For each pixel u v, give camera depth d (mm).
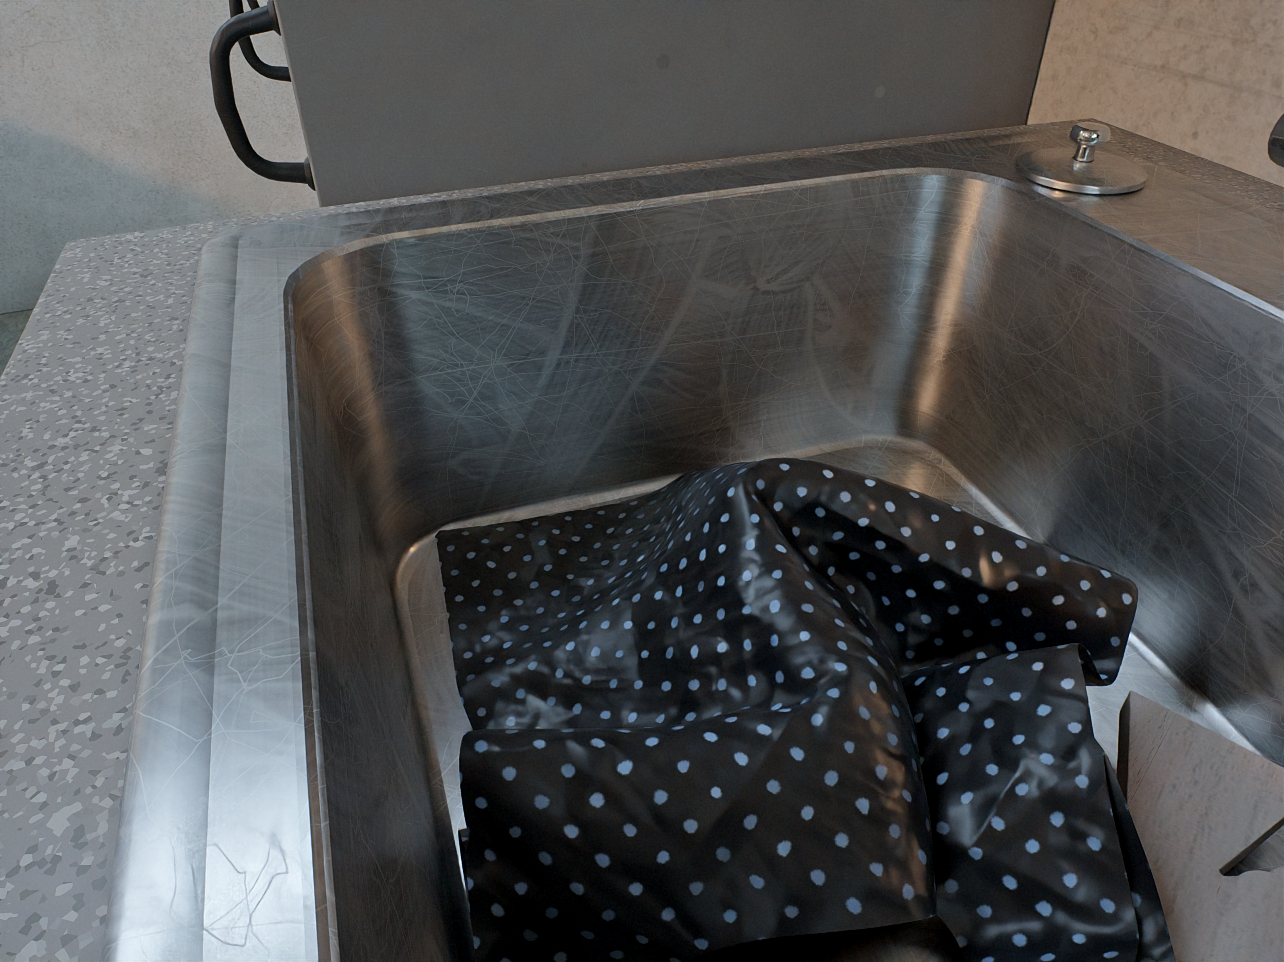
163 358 322
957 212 491
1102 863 287
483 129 512
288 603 216
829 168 484
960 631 396
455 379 459
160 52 2191
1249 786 331
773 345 515
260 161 525
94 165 2285
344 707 224
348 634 266
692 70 532
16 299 2405
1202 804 325
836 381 544
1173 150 519
